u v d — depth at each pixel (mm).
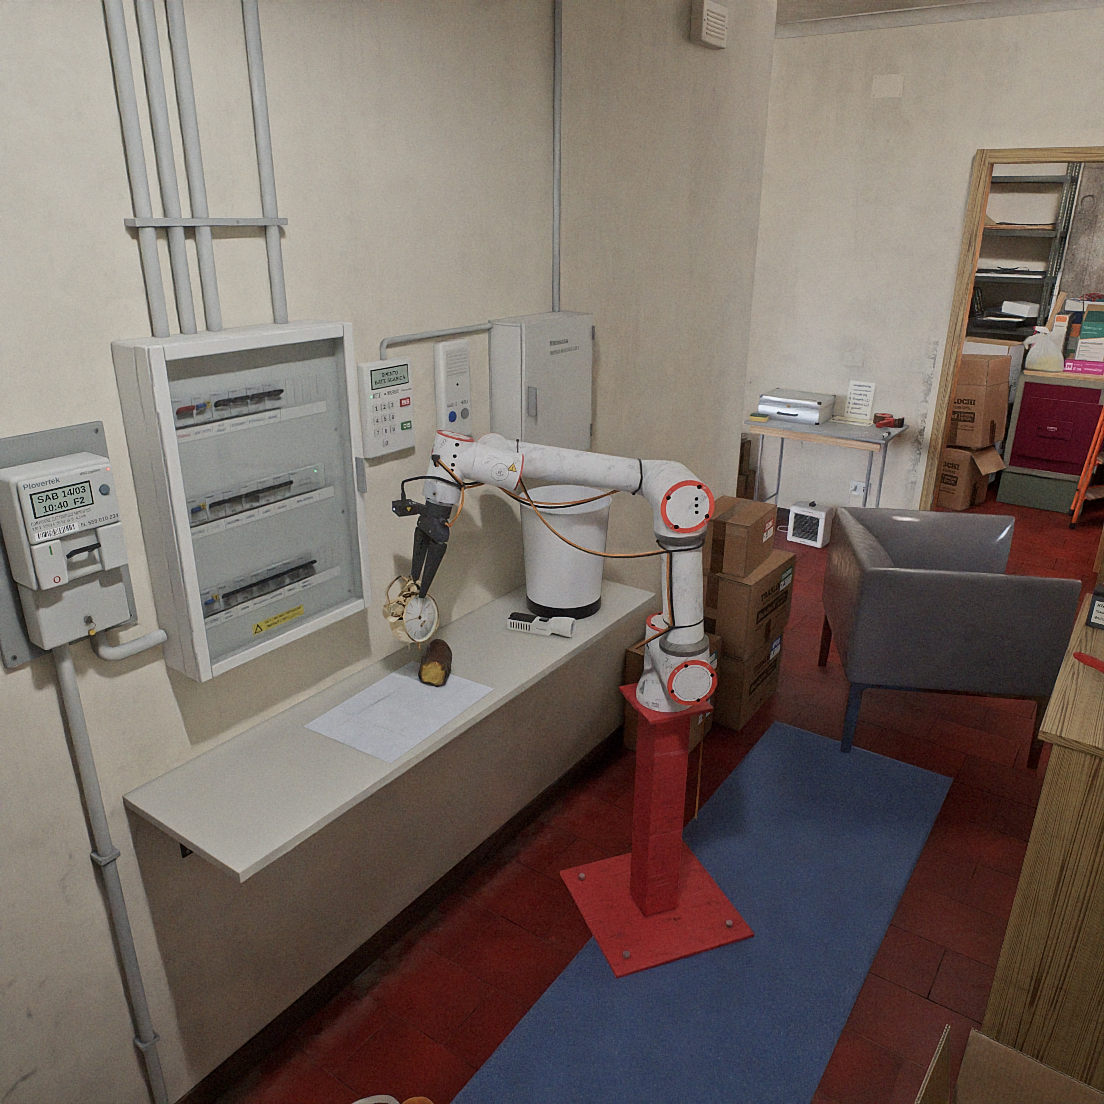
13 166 1219
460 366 2027
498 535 2342
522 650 2108
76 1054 1608
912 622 2946
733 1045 2052
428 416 2020
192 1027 1826
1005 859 2658
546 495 2353
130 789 1585
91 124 1290
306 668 1876
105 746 1526
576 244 2350
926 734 3300
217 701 1702
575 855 2663
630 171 2488
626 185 2486
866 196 4774
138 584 1512
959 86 4377
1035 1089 1462
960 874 2597
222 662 1556
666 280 2789
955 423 5718
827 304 5062
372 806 2153
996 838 2748
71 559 1322
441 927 2389
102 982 1622
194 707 1661
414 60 1763
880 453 5134
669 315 2853
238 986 1909
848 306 4998
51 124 1246
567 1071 1987
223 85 1445
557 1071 1986
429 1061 2010
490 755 2538
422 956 2295
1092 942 1755
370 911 2234
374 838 2185
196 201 1422
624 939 2336
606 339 2573
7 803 1404
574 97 2209
